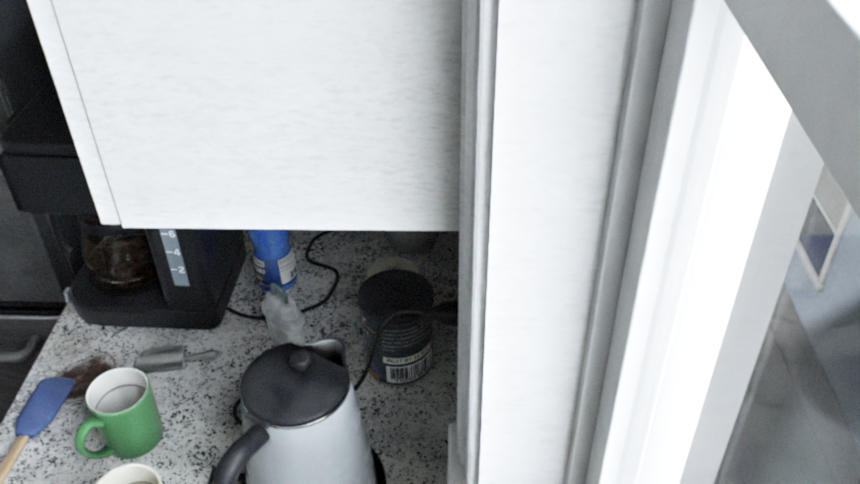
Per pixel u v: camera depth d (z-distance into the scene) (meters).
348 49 0.594
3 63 1.361
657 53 0.466
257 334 1.247
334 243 1.416
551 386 0.670
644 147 0.506
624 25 0.473
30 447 1.090
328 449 0.878
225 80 0.614
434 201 0.677
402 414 1.123
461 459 0.827
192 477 1.049
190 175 0.670
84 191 1.091
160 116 0.636
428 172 0.659
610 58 0.486
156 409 1.071
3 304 1.597
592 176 0.540
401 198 0.677
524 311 0.619
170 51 0.601
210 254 1.191
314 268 1.365
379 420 1.115
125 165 0.666
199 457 1.073
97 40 0.598
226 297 1.273
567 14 0.470
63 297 1.581
